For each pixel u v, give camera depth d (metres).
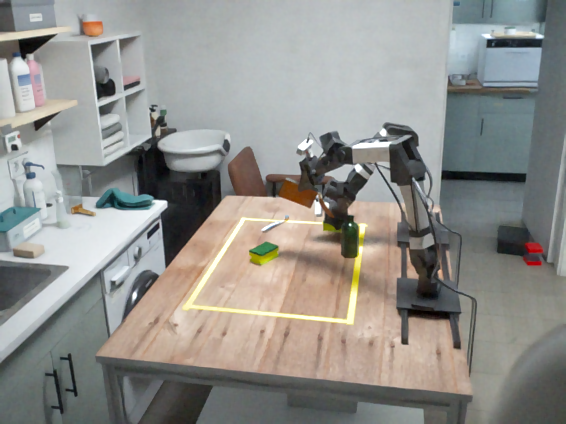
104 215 2.693
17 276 2.219
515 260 4.240
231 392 2.565
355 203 2.720
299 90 3.972
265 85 4.011
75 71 2.793
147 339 1.707
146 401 2.805
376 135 2.192
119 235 2.467
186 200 3.838
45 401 1.988
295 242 2.324
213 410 2.459
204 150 3.611
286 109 4.034
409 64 3.767
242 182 3.655
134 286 2.583
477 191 5.650
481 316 3.543
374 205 2.689
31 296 1.982
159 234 2.845
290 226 2.481
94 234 2.485
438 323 1.744
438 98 3.784
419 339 1.669
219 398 2.530
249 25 3.901
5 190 2.595
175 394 2.939
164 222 3.927
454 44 6.085
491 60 5.532
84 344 2.225
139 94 3.387
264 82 4.005
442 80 3.743
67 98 2.849
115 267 2.419
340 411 2.428
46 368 1.985
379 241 2.311
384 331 1.712
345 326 1.743
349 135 4.001
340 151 1.946
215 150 3.668
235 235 2.406
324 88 3.932
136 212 2.718
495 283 3.925
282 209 2.672
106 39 2.899
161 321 1.797
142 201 2.758
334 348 1.639
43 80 2.845
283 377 1.535
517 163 5.769
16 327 1.808
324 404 2.433
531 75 5.501
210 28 3.962
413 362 1.569
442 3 3.596
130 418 2.639
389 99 3.866
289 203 2.744
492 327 3.428
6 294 2.252
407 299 1.827
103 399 2.393
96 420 2.343
